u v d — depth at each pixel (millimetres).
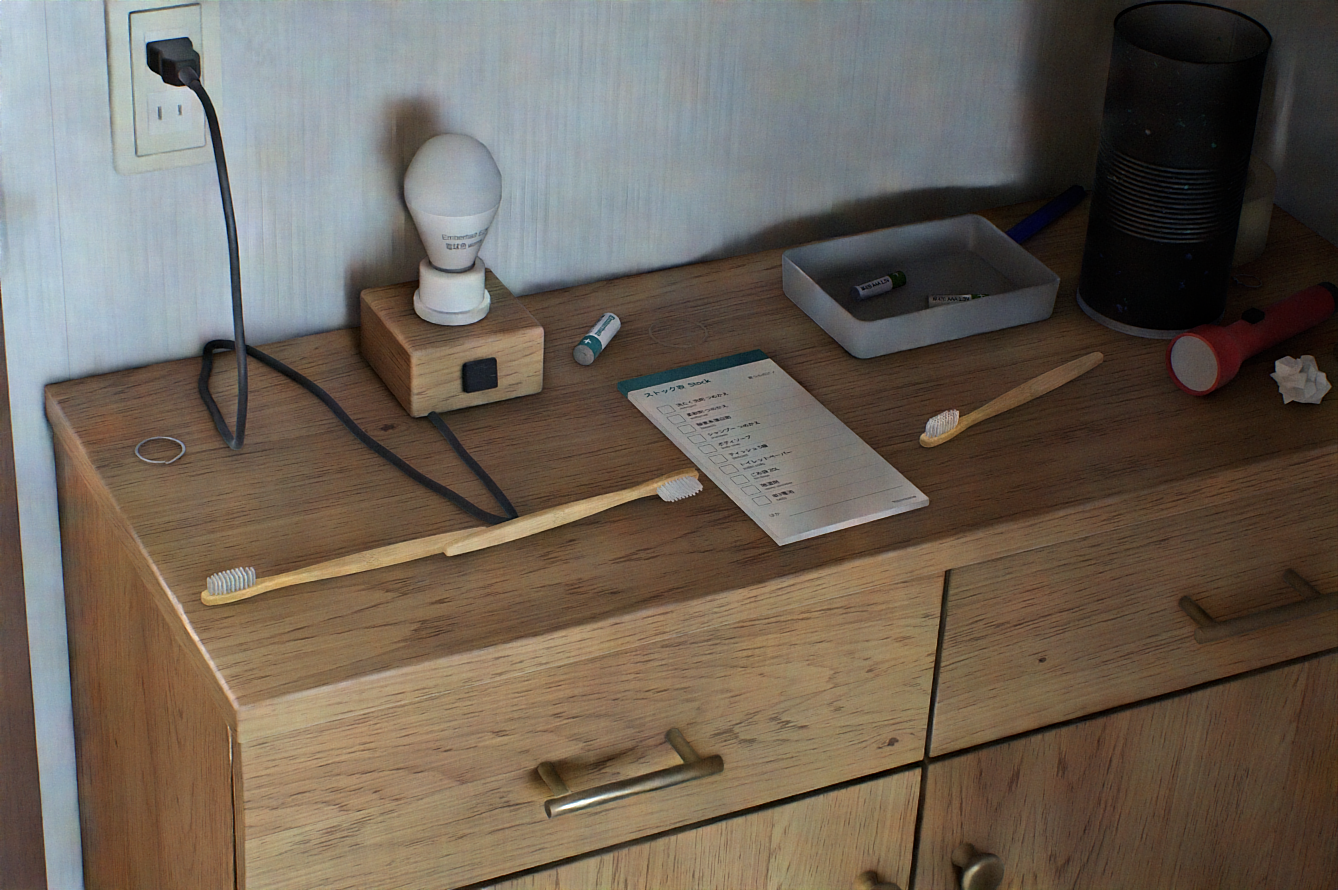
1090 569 1789
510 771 1650
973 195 2087
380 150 1843
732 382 1839
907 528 1712
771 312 1932
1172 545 1812
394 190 1862
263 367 1834
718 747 1717
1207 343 1845
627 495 1711
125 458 1732
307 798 1591
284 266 1853
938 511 1730
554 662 1611
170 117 1755
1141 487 1766
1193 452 1805
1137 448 1805
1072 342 1919
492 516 1689
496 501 1713
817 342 1900
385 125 1835
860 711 1758
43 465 1844
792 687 1721
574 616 1616
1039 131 2086
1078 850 1917
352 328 1883
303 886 1622
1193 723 1907
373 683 1559
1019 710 1823
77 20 1705
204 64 1749
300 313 1876
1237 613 1873
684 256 1995
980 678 1792
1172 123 1850
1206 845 1977
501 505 1704
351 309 1892
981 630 1771
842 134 2005
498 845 1675
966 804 1844
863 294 1939
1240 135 1867
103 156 1756
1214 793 1953
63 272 1782
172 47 1716
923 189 2063
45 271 1777
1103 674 1842
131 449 1741
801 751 1751
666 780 1653
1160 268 1902
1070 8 2043
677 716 1689
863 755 1778
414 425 1783
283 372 1824
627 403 1819
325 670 1560
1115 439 1813
